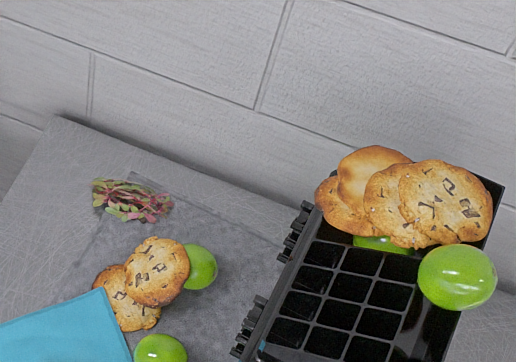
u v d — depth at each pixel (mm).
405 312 747
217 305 1068
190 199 1149
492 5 830
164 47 1062
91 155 1188
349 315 787
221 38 1011
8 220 1130
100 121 1224
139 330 1048
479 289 719
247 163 1155
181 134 1169
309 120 1047
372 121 1005
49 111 1258
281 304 799
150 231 1122
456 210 774
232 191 1163
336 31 932
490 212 784
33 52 1176
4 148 1382
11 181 1447
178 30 1031
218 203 1152
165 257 1044
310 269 820
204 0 979
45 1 1092
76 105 1221
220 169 1188
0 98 1287
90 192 1156
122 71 1127
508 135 936
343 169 828
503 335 1061
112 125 1219
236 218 1140
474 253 728
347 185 817
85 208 1142
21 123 1311
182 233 1121
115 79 1144
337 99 1003
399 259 792
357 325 792
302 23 944
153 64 1092
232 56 1024
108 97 1178
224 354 1034
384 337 783
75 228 1126
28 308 1064
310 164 1104
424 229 767
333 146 1062
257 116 1081
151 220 1119
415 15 875
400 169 814
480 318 1073
